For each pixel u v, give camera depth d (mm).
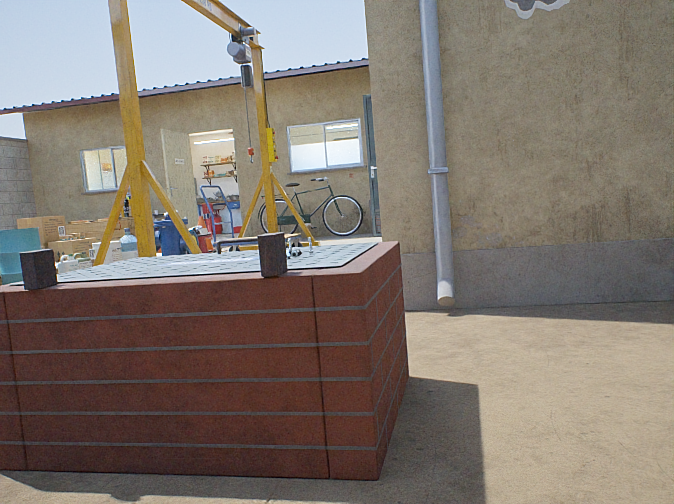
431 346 2275
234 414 1290
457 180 2899
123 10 4225
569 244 2800
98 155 11346
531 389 1708
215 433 1307
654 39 2636
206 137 14604
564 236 2817
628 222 2746
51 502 1267
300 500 1183
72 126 10745
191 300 1282
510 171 2838
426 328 2582
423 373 1944
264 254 1221
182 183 9919
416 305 3000
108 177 11623
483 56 2806
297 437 1263
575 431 1399
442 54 2847
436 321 2705
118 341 1336
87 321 1348
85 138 10714
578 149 2758
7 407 1427
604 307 2704
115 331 1335
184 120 10237
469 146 2868
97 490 1304
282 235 1263
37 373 1396
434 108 2778
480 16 2788
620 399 1576
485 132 2844
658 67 2645
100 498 1265
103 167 11482
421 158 2926
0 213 10272
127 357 1335
